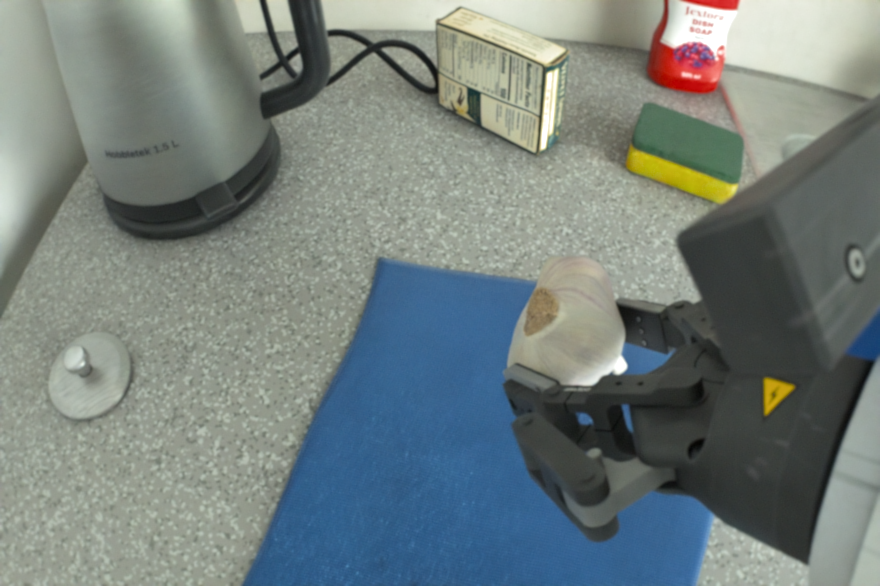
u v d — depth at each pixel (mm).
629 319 287
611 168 481
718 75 531
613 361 272
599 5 574
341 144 507
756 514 147
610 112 529
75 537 306
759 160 484
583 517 182
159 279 425
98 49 323
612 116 525
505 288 408
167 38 337
